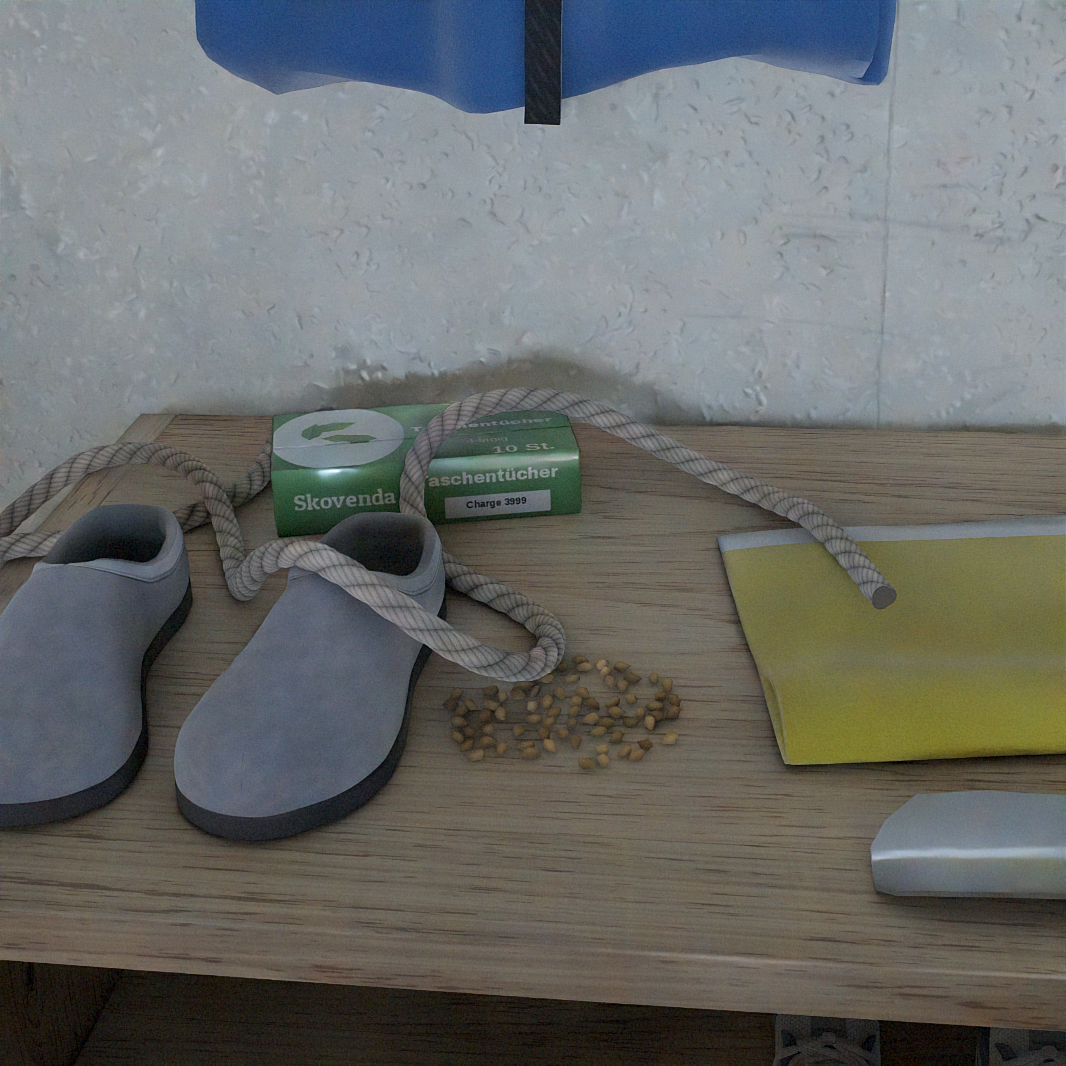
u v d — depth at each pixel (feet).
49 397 2.535
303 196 2.358
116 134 2.358
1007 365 2.319
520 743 1.648
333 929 1.422
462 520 2.100
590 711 1.710
